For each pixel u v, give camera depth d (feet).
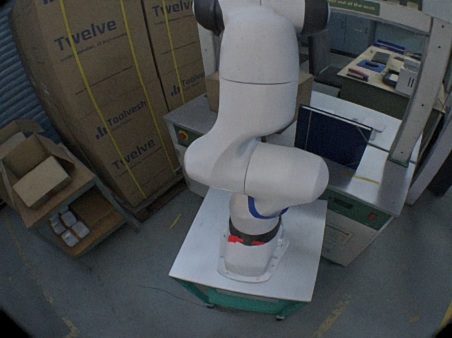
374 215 2.556
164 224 5.201
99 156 3.834
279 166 1.337
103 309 3.608
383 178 2.667
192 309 3.725
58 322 3.165
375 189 2.560
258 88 1.048
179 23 3.704
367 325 3.065
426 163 4.075
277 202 1.428
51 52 2.369
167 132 4.841
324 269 4.158
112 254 4.622
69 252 3.913
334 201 2.850
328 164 2.911
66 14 2.202
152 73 3.883
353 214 2.785
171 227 5.123
